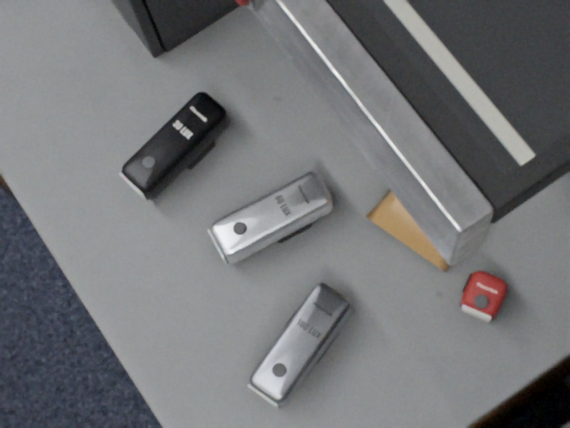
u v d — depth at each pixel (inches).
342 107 18.71
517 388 33.92
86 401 70.69
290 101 37.56
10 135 38.06
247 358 34.93
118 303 35.86
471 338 34.52
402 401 34.09
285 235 35.23
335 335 34.10
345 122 19.22
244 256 35.03
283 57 38.09
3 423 70.71
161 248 36.31
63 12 39.39
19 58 38.96
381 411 34.05
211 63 38.26
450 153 17.42
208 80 38.07
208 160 37.14
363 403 34.18
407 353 34.54
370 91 17.68
